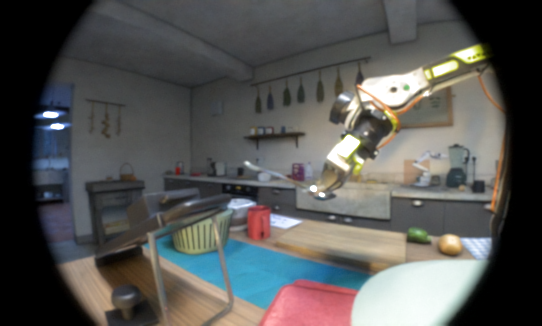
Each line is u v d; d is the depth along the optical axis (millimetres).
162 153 3622
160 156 3590
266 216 700
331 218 1948
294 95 2824
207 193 2976
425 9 1704
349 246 579
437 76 315
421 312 131
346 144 317
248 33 2293
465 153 1791
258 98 3039
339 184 422
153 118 3475
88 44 2168
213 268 500
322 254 549
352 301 360
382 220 1723
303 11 1913
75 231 2503
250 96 3255
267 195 2388
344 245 588
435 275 177
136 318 299
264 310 353
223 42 2470
